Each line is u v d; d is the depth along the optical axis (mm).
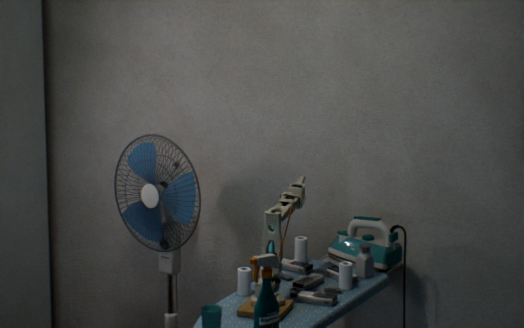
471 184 4756
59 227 5763
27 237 5636
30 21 5512
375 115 4903
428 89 4779
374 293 4594
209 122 5278
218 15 5174
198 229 5393
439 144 4793
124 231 5586
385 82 4860
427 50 4755
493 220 4737
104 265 5672
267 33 5076
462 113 4728
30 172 5609
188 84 5299
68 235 5745
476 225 4773
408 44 4789
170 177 5099
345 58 4926
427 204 4857
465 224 4794
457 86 4720
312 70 5005
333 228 5074
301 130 5072
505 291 4759
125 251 5602
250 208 5249
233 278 5346
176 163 5159
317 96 5013
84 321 5781
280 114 5107
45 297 5778
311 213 5112
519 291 4732
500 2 4588
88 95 5562
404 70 4814
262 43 5095
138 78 5417
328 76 4975
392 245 4778
